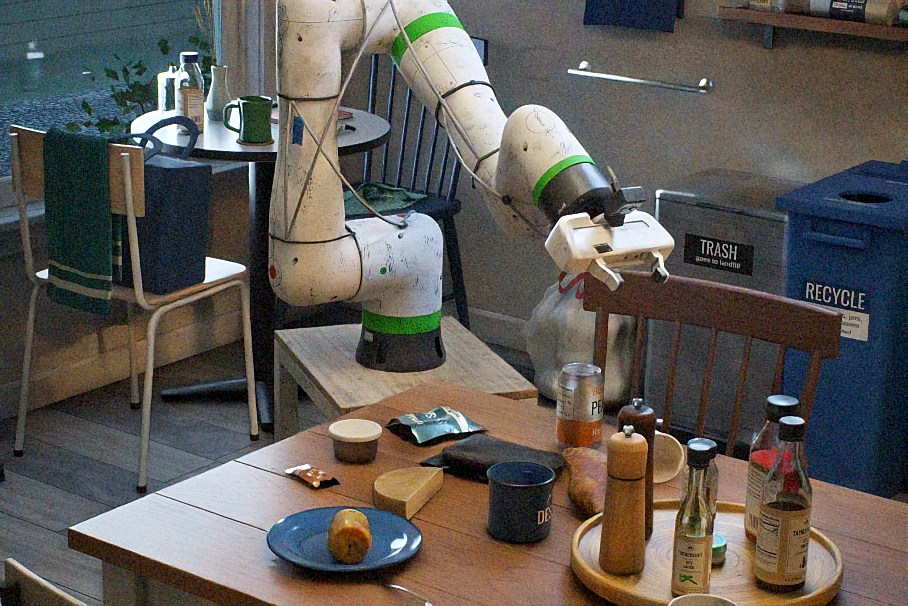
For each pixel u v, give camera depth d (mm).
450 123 3020
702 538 2227
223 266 4758
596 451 2606
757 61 4983
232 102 5245
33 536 4277
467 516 2552
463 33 3090
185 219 4523
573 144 2793
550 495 2478
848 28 4669
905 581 2390
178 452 4785
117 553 2436
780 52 4938
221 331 5591
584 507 2537
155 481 4600
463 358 3356
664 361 4903
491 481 2474
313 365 3300
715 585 2302
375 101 5601
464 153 2991
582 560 2334
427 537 2484
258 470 2690
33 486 4552
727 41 5022
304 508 2565
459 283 5515
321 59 3052
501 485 2454
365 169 5614
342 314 5926
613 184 2714
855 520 2572
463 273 5709
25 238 4583
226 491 2615
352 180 5887
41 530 4309
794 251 4426
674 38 5114
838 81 4860
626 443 2283
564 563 2417
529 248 5545
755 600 2265
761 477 2381
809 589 2297
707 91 5084
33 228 4927
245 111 4708
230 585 2332
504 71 5463
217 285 4660
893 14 4685
